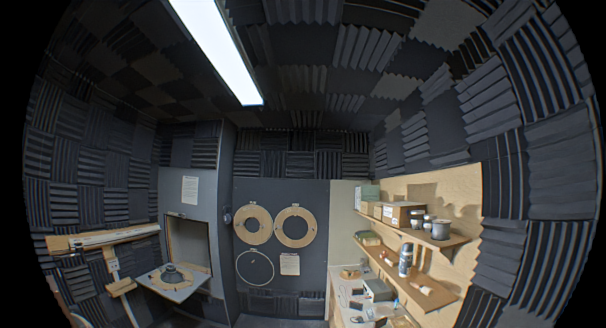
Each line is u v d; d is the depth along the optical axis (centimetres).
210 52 66.8
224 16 50.7
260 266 178.3
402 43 65.0
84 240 40.6
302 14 55.6
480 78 46.5
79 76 33.0
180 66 73.9
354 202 190.9
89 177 58.8
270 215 187.0
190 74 83.7
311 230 184.0
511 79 29.8
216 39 59.2
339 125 180.1
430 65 75.5
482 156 49.3
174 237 164.1
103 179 74.5
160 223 143.8
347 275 155.2
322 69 93.8
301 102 133.9
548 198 17.0
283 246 182.6
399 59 75.6
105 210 73.4
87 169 56.3
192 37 57.1
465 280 47.9
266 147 194.3
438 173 82.4
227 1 43.6
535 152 24.1
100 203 68.7
